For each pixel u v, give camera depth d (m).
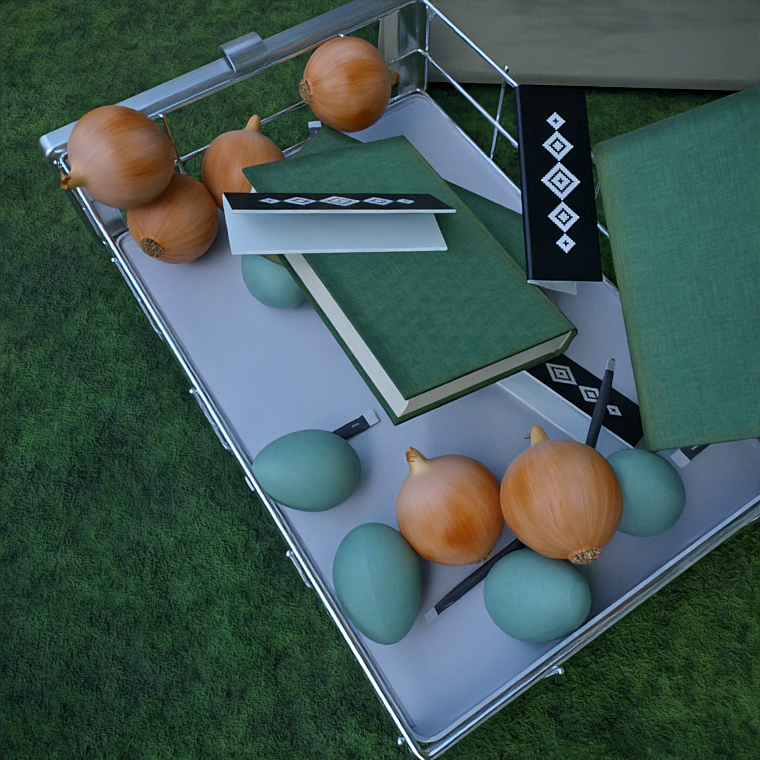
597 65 0.754
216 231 0.615
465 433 0.557
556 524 0.423
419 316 0.470
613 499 0.430
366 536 0.465
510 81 0.589
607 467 0.439
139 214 0.577
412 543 0.472
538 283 0.510
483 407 0.567
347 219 0.508
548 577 0.438
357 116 0.601
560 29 0.724
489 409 0.566
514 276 0.513
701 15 0.704
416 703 0.470
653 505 0.467
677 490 0.477
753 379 0.454
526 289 0.507
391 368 0.439
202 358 0.591
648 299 0.492
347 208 0.473
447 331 0.467
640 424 0.540
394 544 0.463
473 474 0.467
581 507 0.421
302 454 0.486
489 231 0.537
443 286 0.491
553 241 0.508
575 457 0.433
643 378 0.492
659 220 0.490
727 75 0.754
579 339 0.594
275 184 0.517
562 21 0.717
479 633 0.490
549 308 0.501
